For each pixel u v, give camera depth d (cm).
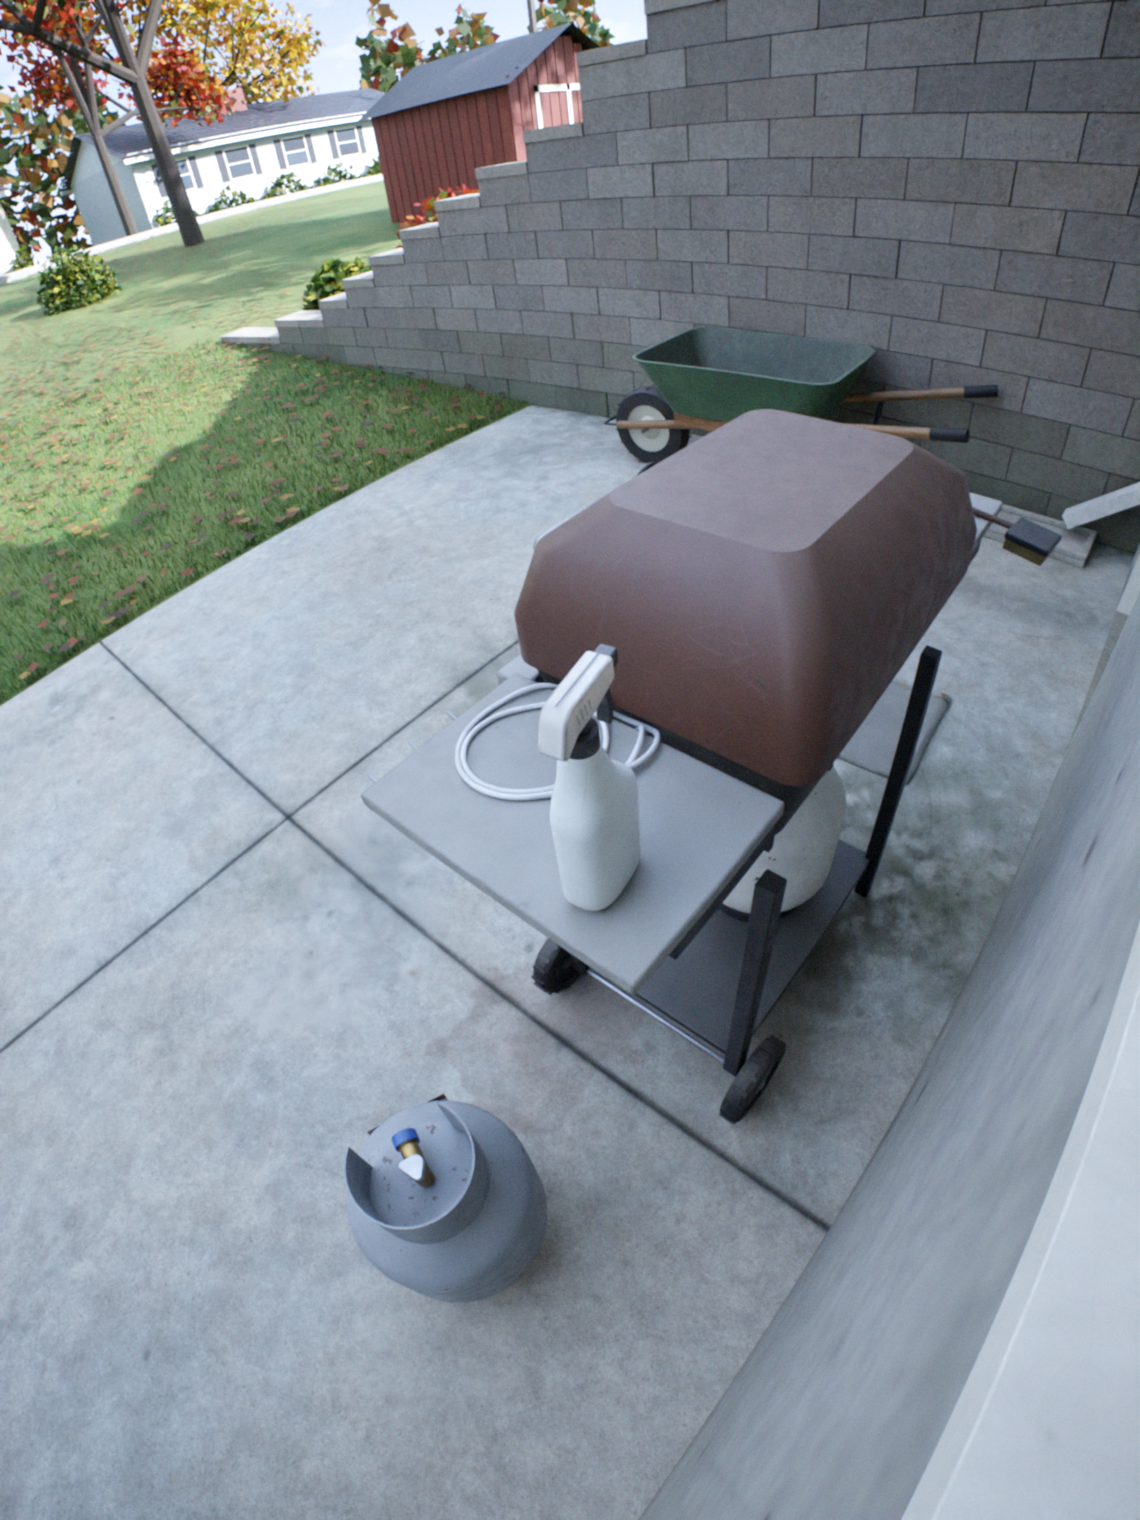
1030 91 193.3
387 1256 95.5
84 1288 118.4
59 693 273.3
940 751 195.4
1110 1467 11.6
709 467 89.6
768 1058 124.8
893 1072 135.1
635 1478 92.7
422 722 229.9
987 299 242.0
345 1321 113.3
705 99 260.9
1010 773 186.1
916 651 227.6
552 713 54.4
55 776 234.5
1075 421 246.0
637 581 80.0
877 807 184.5
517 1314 112.4
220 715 246.5
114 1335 112.2
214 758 230.2
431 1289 94.6
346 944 174.0
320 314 544.5
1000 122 203.8
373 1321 113.1
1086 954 42.4
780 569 72.4
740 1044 121.1
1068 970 45.5
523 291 388.5
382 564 308.3
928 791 185.8
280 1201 129.9
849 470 85.9
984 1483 11.9
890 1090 132.6
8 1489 94.2
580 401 413.5
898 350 277.5
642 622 80.8
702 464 90.4
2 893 197.1
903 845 174.7
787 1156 126.8
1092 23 171.9
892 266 257.6
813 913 149.8
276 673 260.0
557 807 62.5
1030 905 92.8
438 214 389.9
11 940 183.7
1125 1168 15.8
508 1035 152.9
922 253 247.5
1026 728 197.2
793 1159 126.2
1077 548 258.4
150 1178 134.2
